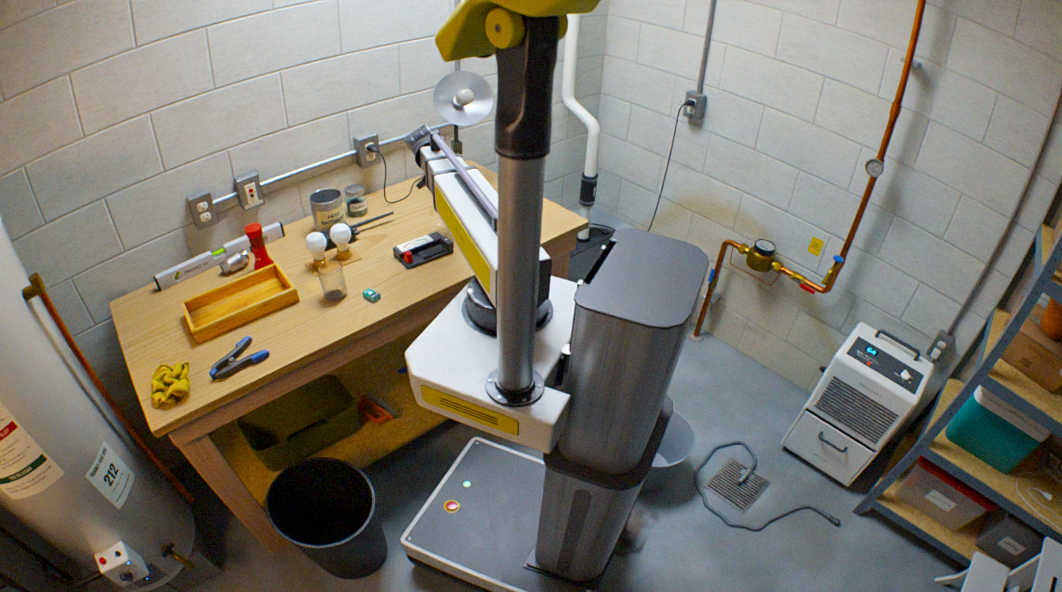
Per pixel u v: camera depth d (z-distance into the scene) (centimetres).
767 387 235.8
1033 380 117.9
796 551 167.7
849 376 167.9
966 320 161.3
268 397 126.6
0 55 78.5
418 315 150.7
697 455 206.1
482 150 218.1
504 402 83.9
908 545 162.6
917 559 156.4
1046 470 128.4
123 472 111.0
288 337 130.5
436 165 117.1
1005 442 128.1
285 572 155.0
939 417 140.5
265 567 155.1
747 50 185.2
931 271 166.9
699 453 206.9
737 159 211.9
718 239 236.9
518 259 68.0
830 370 173.3
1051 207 120.0
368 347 143.4
